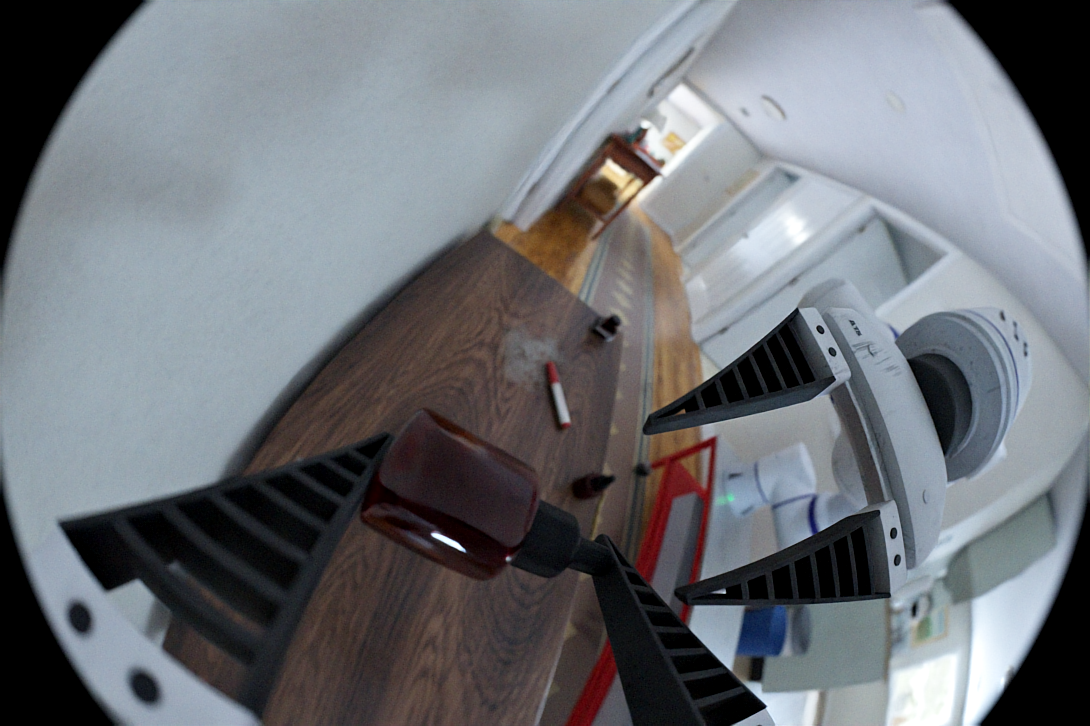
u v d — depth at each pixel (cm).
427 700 21.2
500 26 16.3
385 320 43.5
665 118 223.1
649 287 259.6
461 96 23.3
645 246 325.3
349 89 11.8
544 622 34.2
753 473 85.2
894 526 5.7
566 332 67.4
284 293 21.5
